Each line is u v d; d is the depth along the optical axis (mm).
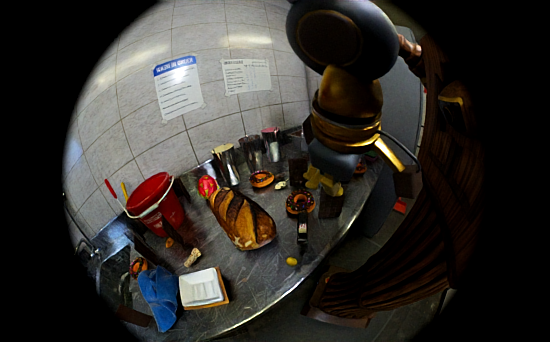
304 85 846
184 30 224
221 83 512
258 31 445
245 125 700
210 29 300
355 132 82
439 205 95
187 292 184
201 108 509
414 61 94
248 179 621
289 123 900
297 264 276
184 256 303
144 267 216
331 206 354
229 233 306
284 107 818
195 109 492
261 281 248
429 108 114
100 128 167
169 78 336
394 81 401
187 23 201
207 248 332
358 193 438
